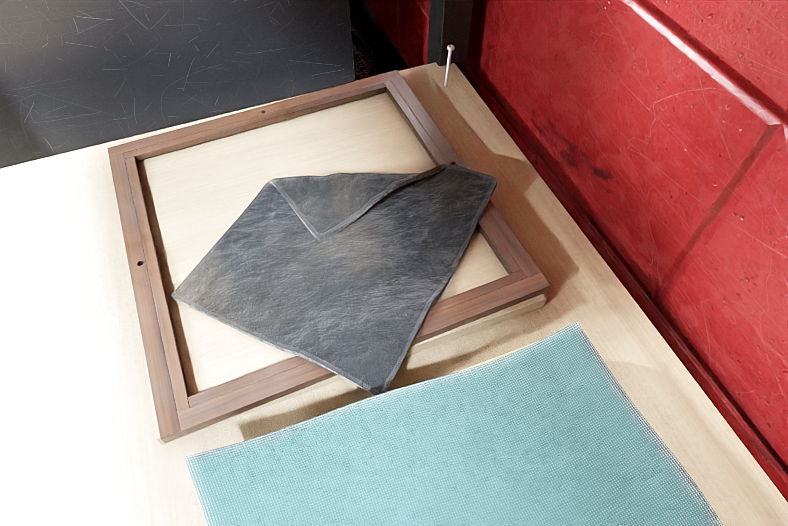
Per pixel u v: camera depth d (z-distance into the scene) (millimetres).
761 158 344
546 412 351
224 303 429
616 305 445
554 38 507
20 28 548
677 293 454
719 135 368
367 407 353
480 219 471
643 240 475
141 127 680
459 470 331
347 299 429
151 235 463
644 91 421
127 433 386
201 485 326
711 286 416
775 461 409
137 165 519
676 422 388
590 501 320
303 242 463
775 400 391
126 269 468
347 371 386
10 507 358
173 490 364
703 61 363
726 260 395
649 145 433
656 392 401
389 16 913
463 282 444
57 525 352
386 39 949
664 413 392
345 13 665
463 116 580
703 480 366
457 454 336
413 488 325
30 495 362
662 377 408
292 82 710
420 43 820
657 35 393
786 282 354
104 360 419
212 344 413
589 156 511
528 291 428
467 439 341
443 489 325
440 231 469
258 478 328
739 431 435
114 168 509
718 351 430
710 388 451
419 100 596
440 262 450
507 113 634
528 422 347
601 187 508
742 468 370
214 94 682
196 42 624
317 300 430
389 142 540
